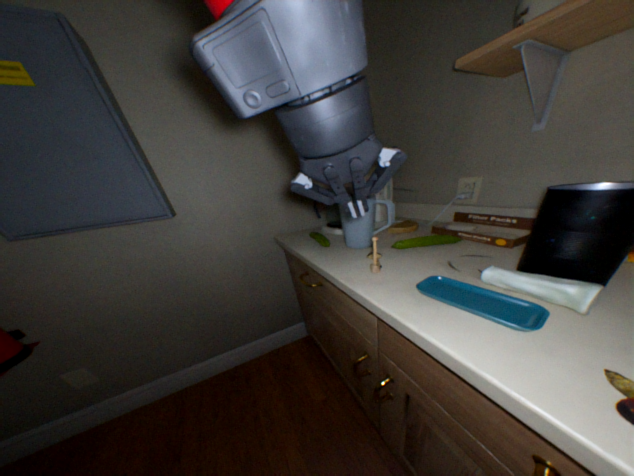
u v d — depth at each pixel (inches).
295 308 44.25
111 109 19.35
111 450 30.11
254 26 3.95
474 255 18.10
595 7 11.68
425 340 10.02
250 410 33.44
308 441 28.61
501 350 8.77
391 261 18.79
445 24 22.64
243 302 37.91
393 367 16.01
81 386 30.68
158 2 20.46
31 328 25.67
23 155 18.02
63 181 19.66
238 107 5.41
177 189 26.96
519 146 21.12
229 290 35.74
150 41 21.19
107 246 25.95
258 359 43.19
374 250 16.01
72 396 30.84
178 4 21.08
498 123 21.86
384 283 15.16
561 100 17.81
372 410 24.78
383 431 24.08
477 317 10.80
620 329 9.15
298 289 36.21
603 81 15.79
